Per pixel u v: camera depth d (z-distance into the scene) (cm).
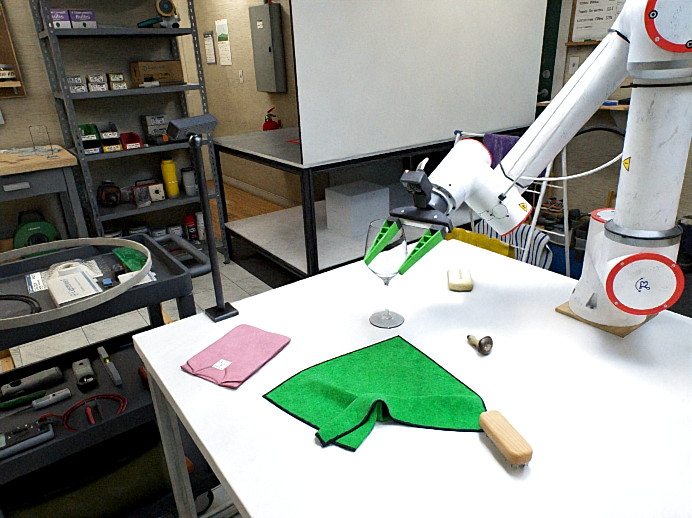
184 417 83.7
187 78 558.2
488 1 288.6
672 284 83.3
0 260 143.2
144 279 129.5
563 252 289.6
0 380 149.0
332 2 231.4
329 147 253.3
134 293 121.9
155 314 168.3
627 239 83.8
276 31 406.8
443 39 277.0
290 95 425.3
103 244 152.8
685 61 71.6
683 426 75.9
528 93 333.9
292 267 289.6
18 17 282.6
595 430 75.8
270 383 90.4
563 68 373.2
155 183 320.5
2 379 149.3
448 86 289.4
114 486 138.8
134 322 280.6
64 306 109.6
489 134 222.0
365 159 271.1
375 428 78.3
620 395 83.1
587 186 382.9
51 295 126.9
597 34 347.9
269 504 65.9
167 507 145.8
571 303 108.3
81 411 137.6
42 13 255.4
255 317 113.7
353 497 66.3
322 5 228.9
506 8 298.8
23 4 282.3
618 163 359.9
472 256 141.4
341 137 255.9
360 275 132.7
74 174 316.7
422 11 263.1
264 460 73.1
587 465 69.6
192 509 126.2
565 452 72.0
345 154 260.4
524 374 89.5
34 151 285.5
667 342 97.0
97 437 126.9
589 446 72.9
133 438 158.6
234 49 487.0
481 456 72.0
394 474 69.6
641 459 70.2
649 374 88.0
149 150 302.5
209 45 528.6
